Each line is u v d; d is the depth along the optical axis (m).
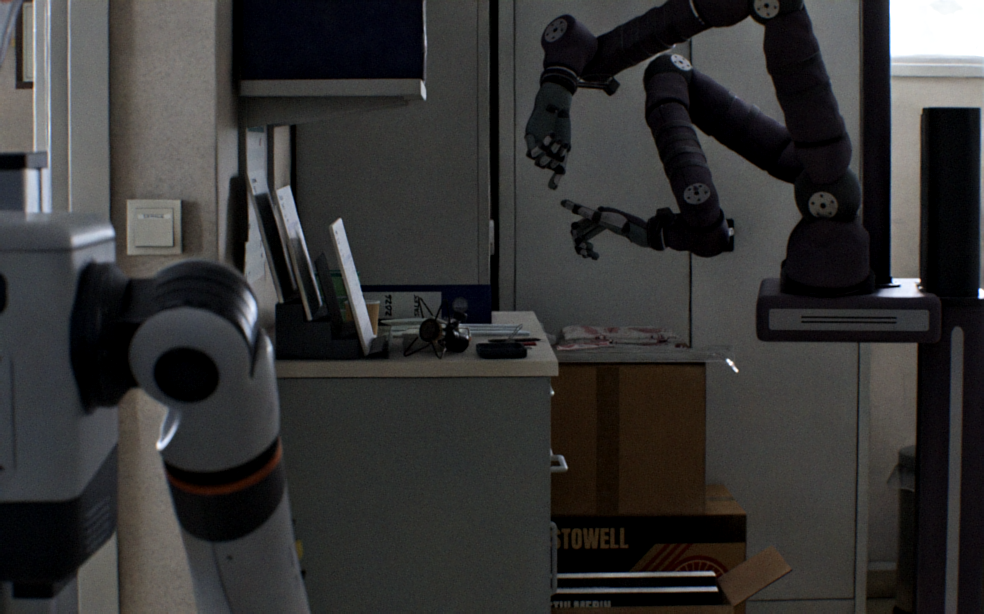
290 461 3.487
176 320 1.585
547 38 3.755
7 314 1.574
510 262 5.460
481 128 4.838
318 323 3.501
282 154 4.600
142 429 3.296
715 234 3.898
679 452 5.035
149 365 1.596
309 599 3.505
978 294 3.826
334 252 4.850
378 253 4.853
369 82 3.464
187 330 1.584
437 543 3.503
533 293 5.468
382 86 3.465
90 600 3.300
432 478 3.495
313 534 3.497
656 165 5.452
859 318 3.731
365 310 3.755
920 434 3.890
